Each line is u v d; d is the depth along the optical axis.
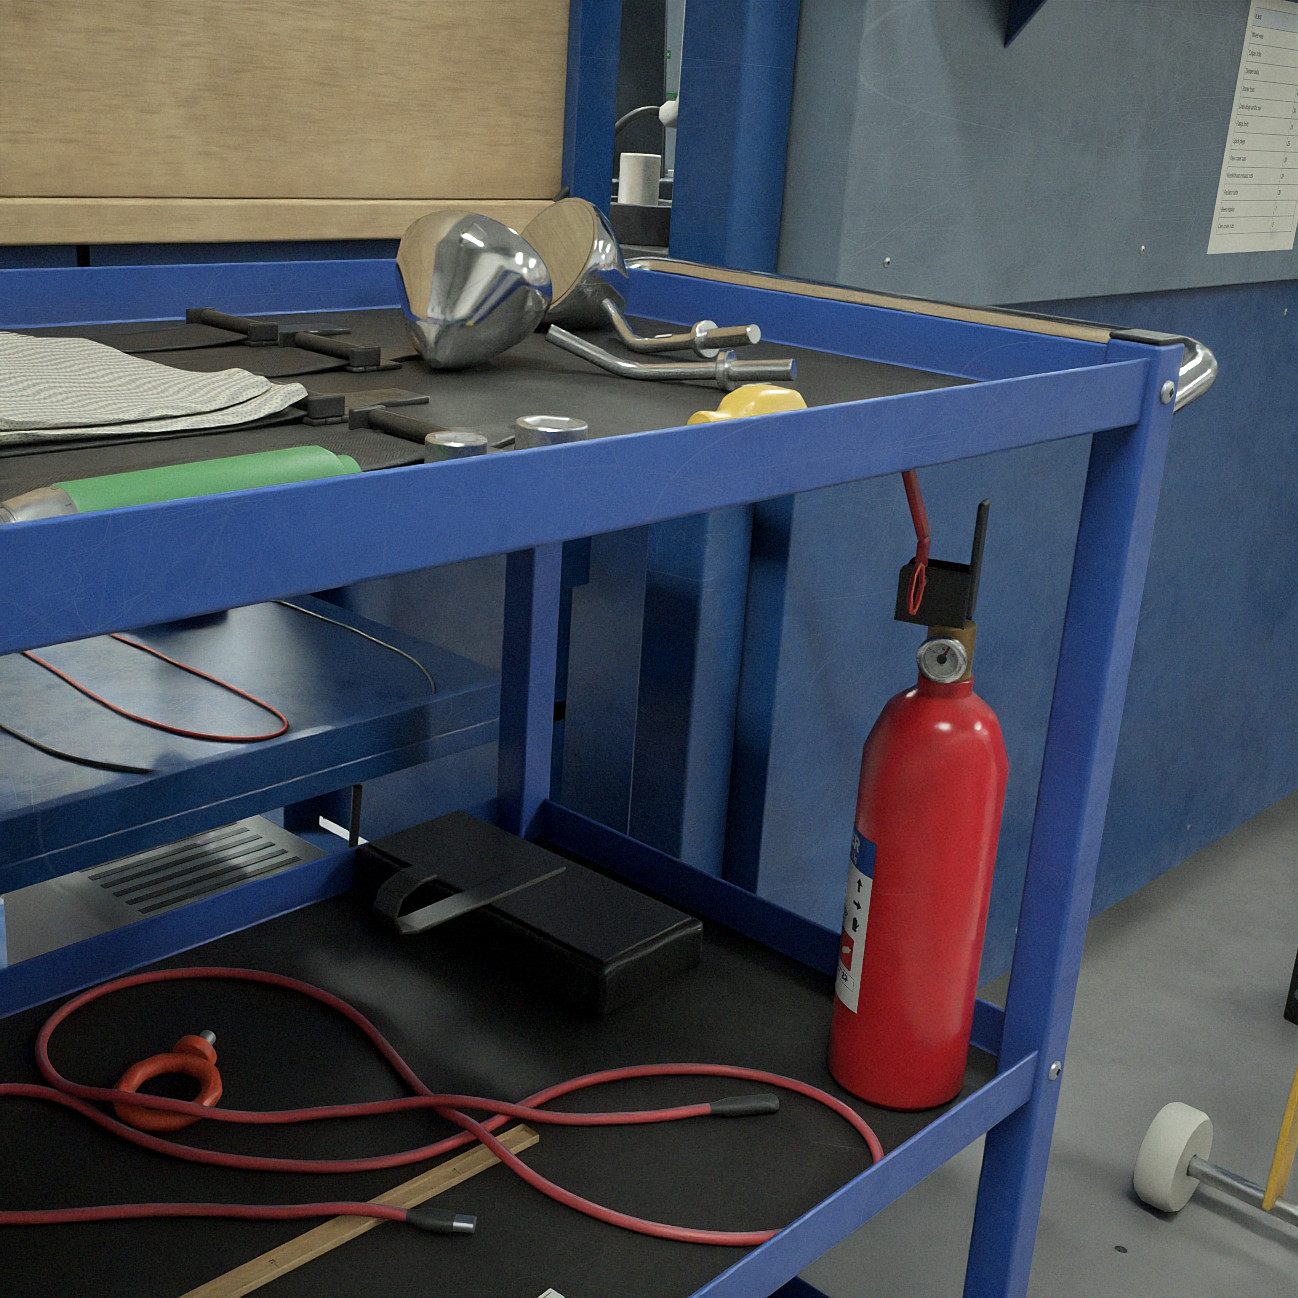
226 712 1.296
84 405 0.667
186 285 0.942
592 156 1.224
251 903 1.097
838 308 0.987
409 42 1.095
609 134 1.231
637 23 1.469
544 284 0.840
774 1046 1.002
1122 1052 1.856
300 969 1.051
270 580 0.468
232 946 1.073
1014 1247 1.003
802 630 1.342
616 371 0.853
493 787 1.688
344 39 1.058
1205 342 1.757
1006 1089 0.942
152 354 0.827
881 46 1.186
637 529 1.482
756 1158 0.896
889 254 1.260
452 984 1.046
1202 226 1.635
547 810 1.252
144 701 1.306
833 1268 1.480
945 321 0.939
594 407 0.773
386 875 1.123
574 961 1.017
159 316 0.935
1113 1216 1.578
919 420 0.694
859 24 1.168
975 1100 0.915
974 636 0.888
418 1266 0.797
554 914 1.062
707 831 1.369
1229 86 1.599
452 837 1.160
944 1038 0.932
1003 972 1.797
